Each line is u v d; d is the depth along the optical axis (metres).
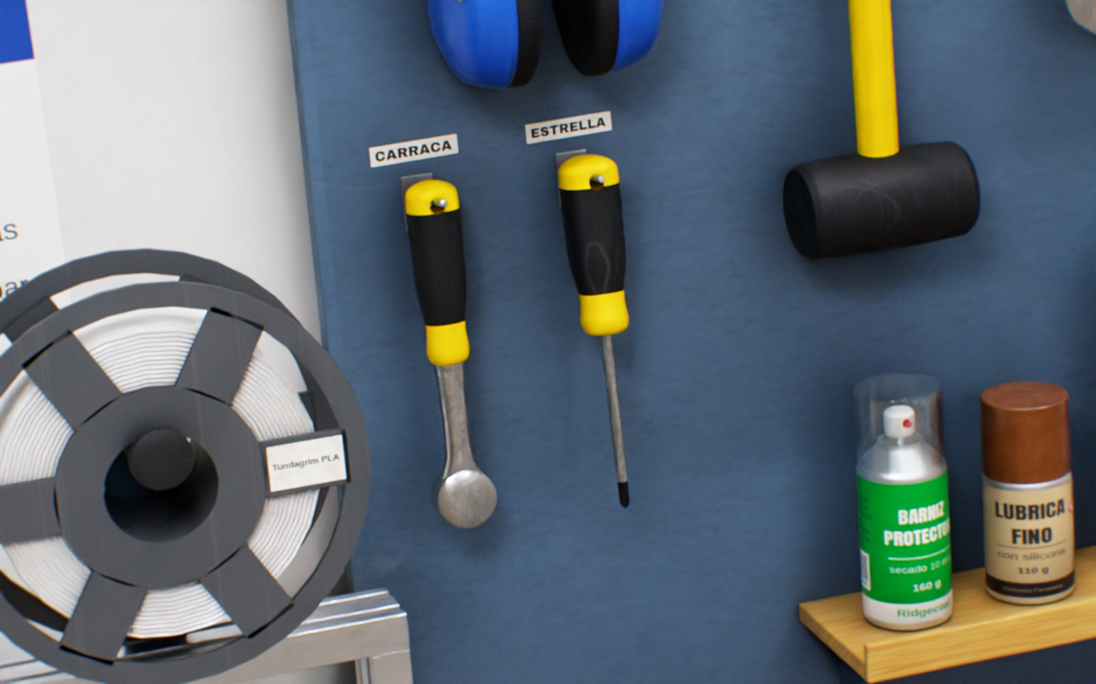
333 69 1.742
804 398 1.885
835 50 1.830
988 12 1.853
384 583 1.835
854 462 1.907
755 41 1.813
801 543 1.911
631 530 1.874
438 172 1.777
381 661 1.587
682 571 1.891
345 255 1.774
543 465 1.845
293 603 1.518
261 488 1.497
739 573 1.903
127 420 1.468
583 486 1.857
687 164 1.821
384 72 1.752
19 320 1.505
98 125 1.742
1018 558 1.879
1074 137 1.892
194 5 1.740
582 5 1.702
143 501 1.545
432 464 1.824
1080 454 1.953
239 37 1.753
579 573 1.871
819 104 1.836
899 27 1.838
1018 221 1.896
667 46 1.798
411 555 1.835
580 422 1.845
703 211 1.832
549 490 1.851
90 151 1.745
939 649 1.835
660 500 1.874
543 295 1.816
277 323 1.477
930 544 1.850
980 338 1.910
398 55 1.751
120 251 1.510
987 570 1.902
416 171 1.773
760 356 1.868
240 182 1.775
